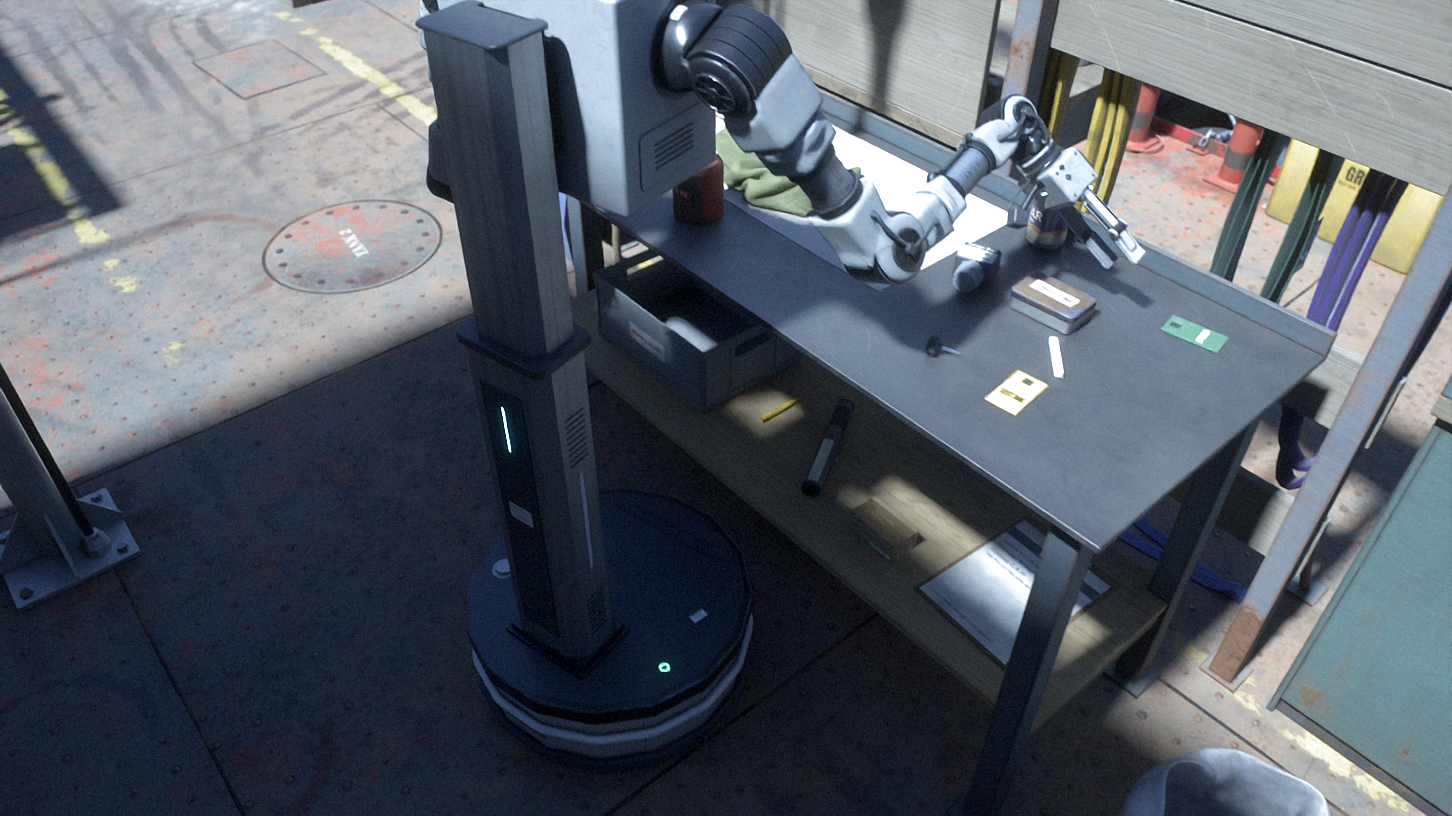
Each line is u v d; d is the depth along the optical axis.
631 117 1.215
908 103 2.088
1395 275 3.219
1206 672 2.098
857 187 1.310
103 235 3.352
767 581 2.282
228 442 2.609
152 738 1.975
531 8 1.189
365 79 4.276
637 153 1.251
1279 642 2.161
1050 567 1.412
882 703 2.049
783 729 2.005
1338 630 1.835
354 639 2.157
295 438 2.621
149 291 3.111
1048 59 1.927
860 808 1.882
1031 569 1.968
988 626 1.867
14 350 2.889
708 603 1.909
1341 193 3.263
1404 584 1.699
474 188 1.257
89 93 4.182
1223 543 2.370
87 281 3.151
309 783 1.909
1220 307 1.657
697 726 1.893
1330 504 1.764
